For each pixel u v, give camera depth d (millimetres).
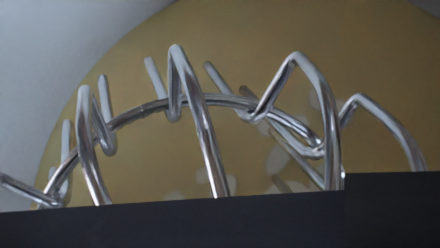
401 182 75
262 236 67
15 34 252
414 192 71
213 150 129
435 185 73
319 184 196
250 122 178
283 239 66
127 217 74
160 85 198
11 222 76
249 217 72
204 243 66
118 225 72
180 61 154
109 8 271
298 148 188
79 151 136
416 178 76
